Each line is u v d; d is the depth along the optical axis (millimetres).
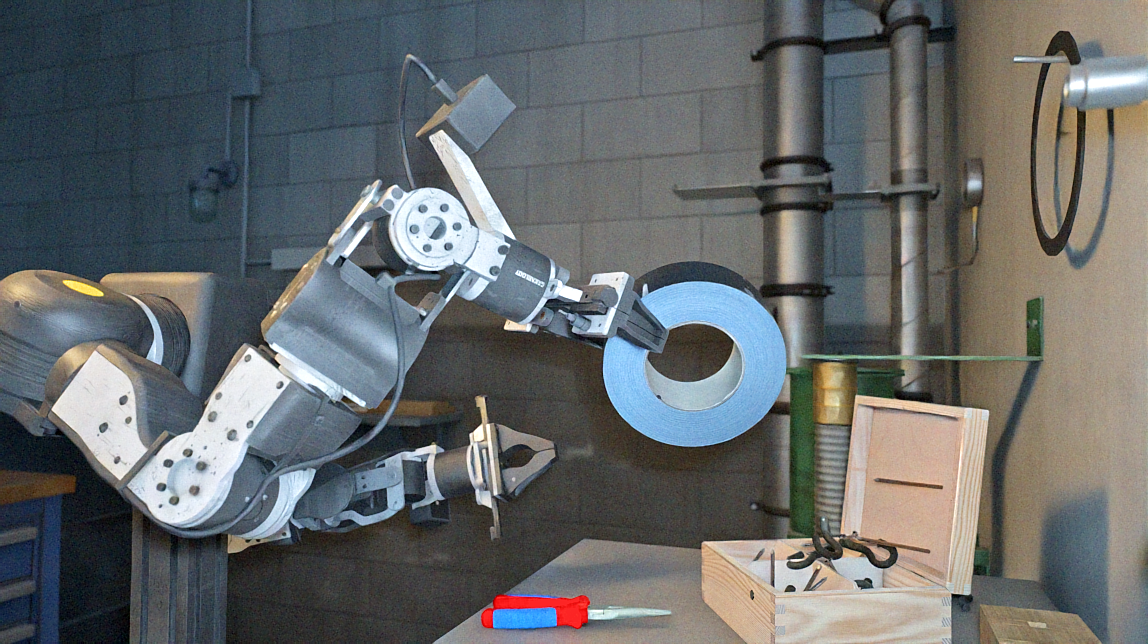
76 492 3374
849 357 1156
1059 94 989
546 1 2714
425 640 2793
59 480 1872
